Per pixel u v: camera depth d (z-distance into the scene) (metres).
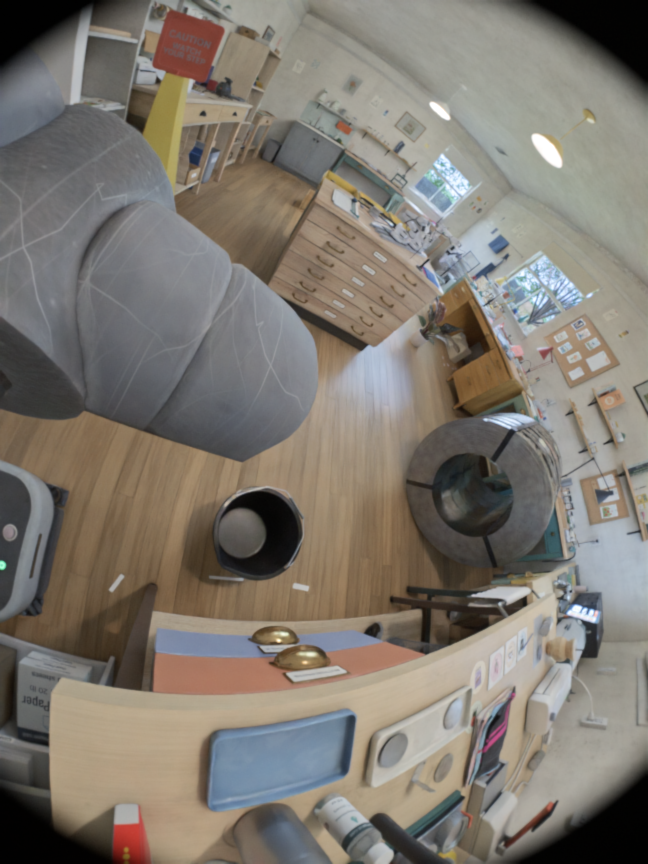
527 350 2.572
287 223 2.334
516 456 1.063
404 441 1.875
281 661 0.278
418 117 2.406
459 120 2.228
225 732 0.141
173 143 0.715
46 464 0.706
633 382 1.414
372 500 1.496
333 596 1.135
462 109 1.829
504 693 0.335
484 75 0.912
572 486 1.779
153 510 0.888
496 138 1.892
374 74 1.908
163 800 0.083
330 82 2.094
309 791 0.138
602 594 1.203
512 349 2.475
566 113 0.655
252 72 1.213
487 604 0.624
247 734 0.145
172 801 0.085
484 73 0.887
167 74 0.426
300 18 1.165
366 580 1.264
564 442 1.963
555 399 2.147
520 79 0.681
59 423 0.780
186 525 0.936
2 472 0.455
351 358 1.908
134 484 0.882
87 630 0.580
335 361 1.794
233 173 2.310
